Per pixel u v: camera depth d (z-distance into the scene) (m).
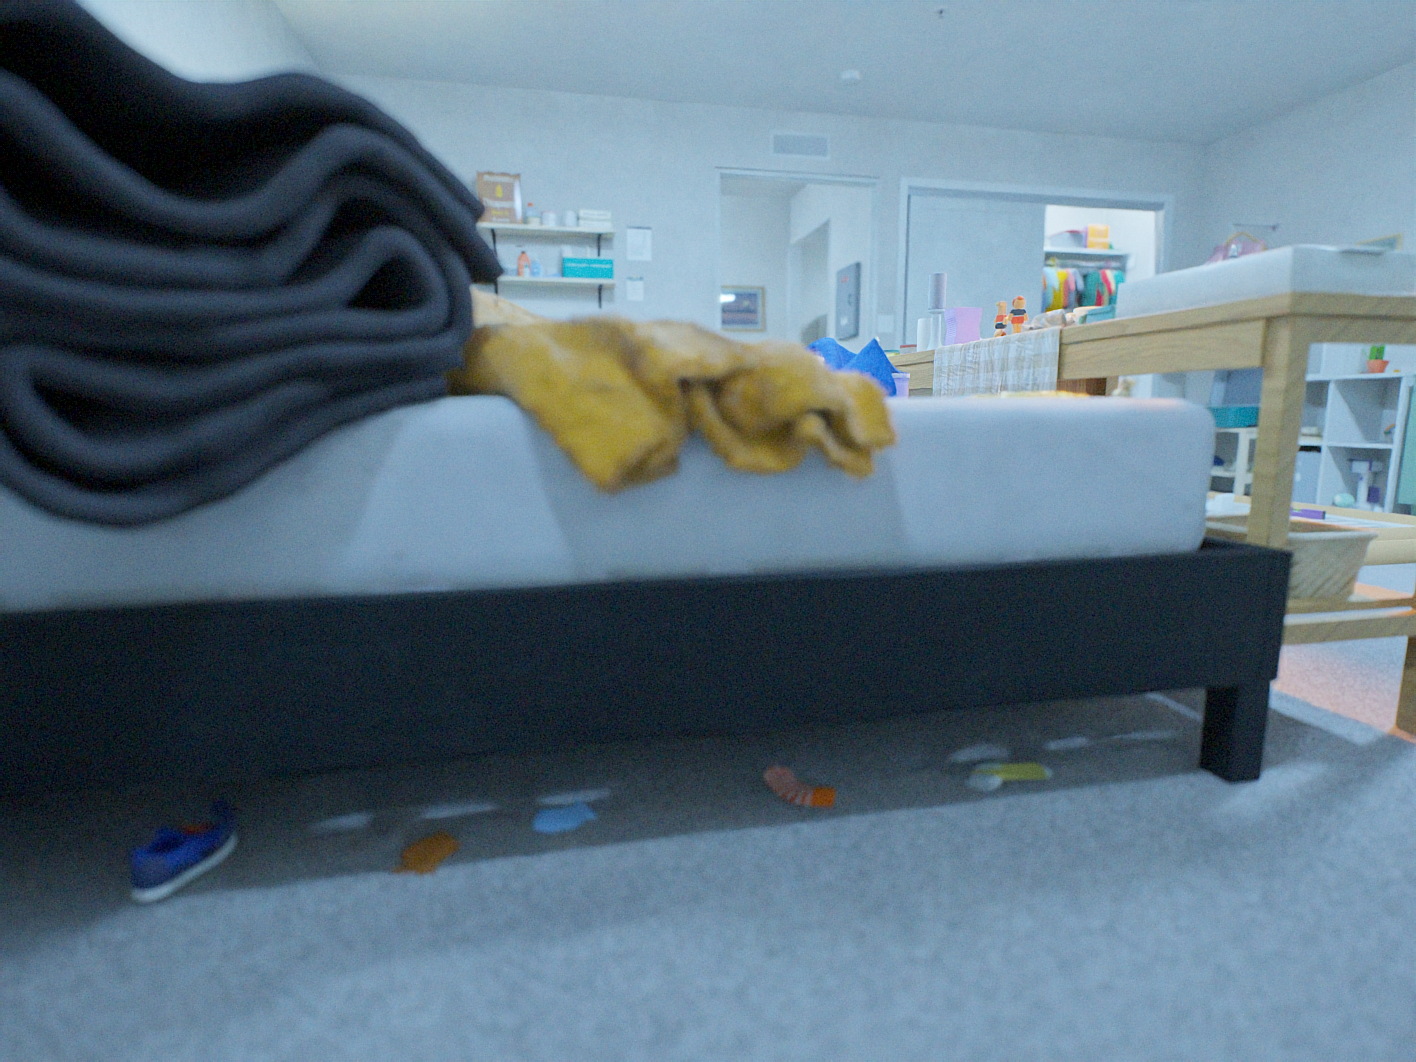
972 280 5.206
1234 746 1.137
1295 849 0.978
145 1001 0.732
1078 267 6.134
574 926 0.837
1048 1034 0.689
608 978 0.760
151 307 0.674
